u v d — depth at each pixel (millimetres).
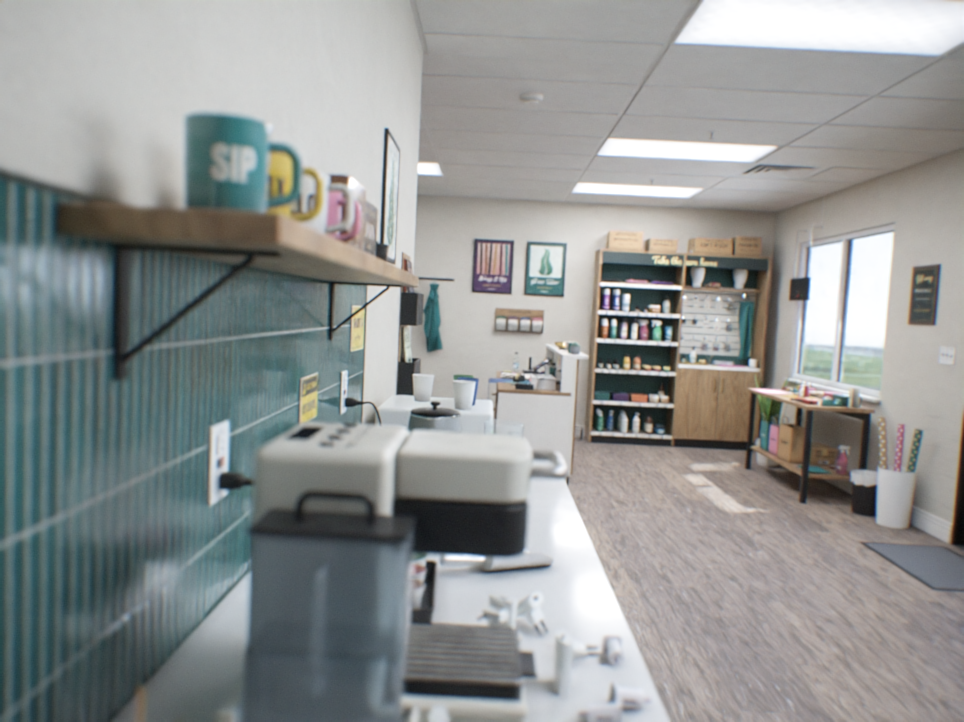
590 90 4137
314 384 1701
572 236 8344
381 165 2544
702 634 3325
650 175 6521
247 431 1251
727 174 6307
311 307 1654
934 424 5183
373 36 2263
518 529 814
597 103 4384
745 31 3191
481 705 801
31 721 677
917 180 5545
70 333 708
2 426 615
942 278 5176
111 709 827
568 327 8412
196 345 1018
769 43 3314
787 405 7728
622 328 8110
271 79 1285
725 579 4049
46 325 672
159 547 930
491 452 822
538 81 4022
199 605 1074
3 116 597
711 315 8350
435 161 6376
